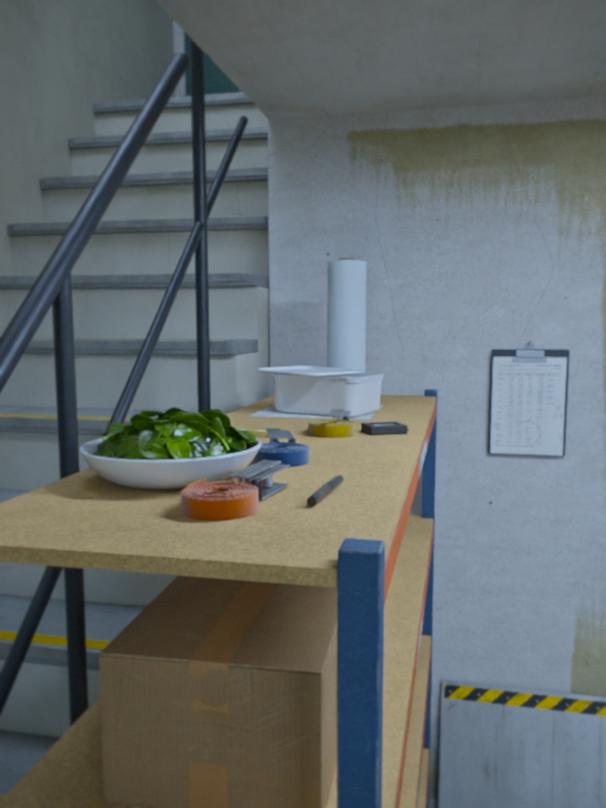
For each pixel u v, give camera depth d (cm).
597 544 219.5
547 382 215.2
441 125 214.3
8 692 106.1
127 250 250.8
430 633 224.9
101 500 90.9
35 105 273.6
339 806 67.9
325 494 90.4
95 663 143.2
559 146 208.1
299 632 93.7
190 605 102.7
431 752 239.2
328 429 138.5
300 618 98.1
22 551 72.4
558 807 226.4
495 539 225.9
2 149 254.8
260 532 76.9
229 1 143.0
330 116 220.8
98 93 319.8
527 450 218.9
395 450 125.7
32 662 146.6
